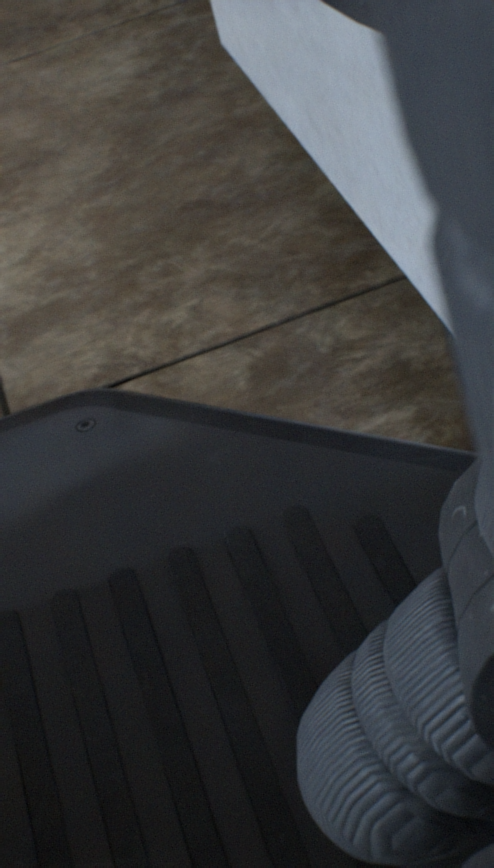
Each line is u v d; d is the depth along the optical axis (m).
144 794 0.453
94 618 0.518
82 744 0.474
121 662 0.498
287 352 1.046
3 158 1.389
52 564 0.545
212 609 0.506
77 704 0.486
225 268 1.150
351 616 0.488
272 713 0.466
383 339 1.031
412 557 0.505
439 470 0.536
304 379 1.017
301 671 0.475
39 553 0.551
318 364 1.027
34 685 0.499
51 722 0.485
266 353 1.051
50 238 1.251
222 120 1.345
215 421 0.590
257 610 0.500
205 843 0.432
